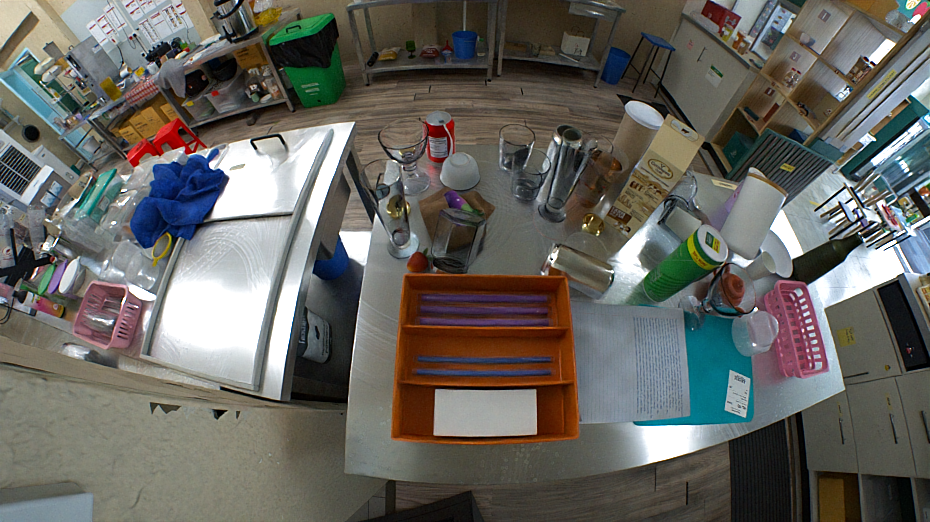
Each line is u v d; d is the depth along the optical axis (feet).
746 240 1.501
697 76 5.908
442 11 6.796
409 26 7.235
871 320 2.004
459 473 1.237
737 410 1.257
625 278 1.689
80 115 5.126
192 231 2.085
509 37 7.573
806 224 5.610
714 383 1.355
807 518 2.242
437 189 1.978
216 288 1.863
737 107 4.984
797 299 1.508
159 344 1.630
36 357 0.303
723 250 1.121
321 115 6.934
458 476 1.230
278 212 2.106
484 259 1.743
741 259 1.759
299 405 1.787
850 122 2.329
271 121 7.027
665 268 1.424
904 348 1.409
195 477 0.640
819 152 3.212
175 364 1.539
